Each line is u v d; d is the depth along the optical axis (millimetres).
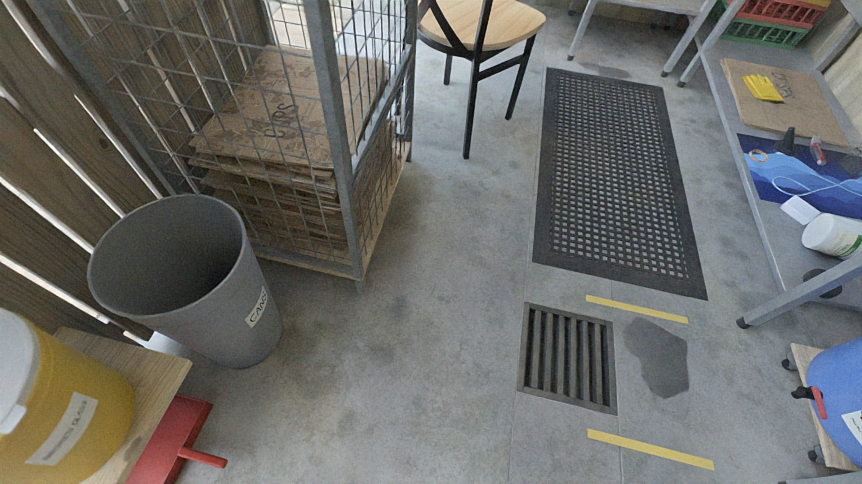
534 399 1084
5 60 619
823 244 1124
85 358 643
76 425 583
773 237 1206
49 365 541
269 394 1057
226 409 1030
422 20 1337
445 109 1786
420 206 1455
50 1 630
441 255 1338
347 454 985
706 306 1276
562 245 1380
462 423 1040
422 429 1027
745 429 1066
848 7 1105
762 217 1251
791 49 1855
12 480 529
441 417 1046
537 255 1353
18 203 684
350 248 1015
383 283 1266
